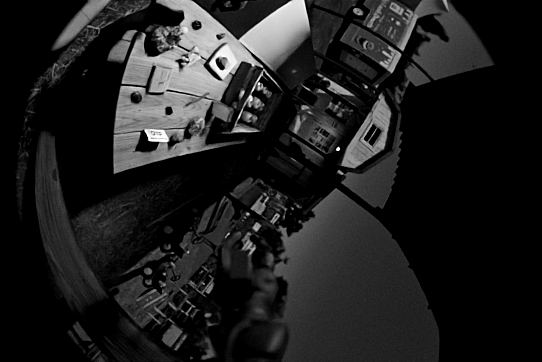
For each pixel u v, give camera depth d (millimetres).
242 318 63
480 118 529
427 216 1459
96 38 205
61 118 259
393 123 2912
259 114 1015
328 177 2224
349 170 3531
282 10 372
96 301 102
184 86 415
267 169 5814
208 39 346
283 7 355
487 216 440
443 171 1287
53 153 176
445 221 1045
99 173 686
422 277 969
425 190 1634
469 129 770
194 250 4430
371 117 3062
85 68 260
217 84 552
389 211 2534
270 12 373
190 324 6413
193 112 542
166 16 180
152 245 1885
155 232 1830
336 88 4135
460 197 900
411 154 2137
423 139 1820
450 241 897
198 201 2770
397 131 2833
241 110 639
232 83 609
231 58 486
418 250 1413
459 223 836
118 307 137
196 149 722
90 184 628
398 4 1711
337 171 3771
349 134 4268
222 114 614
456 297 456
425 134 1764
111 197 879
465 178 826
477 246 474
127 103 266
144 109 331
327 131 4714
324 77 4130
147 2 278
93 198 687
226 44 406
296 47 708
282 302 17609
